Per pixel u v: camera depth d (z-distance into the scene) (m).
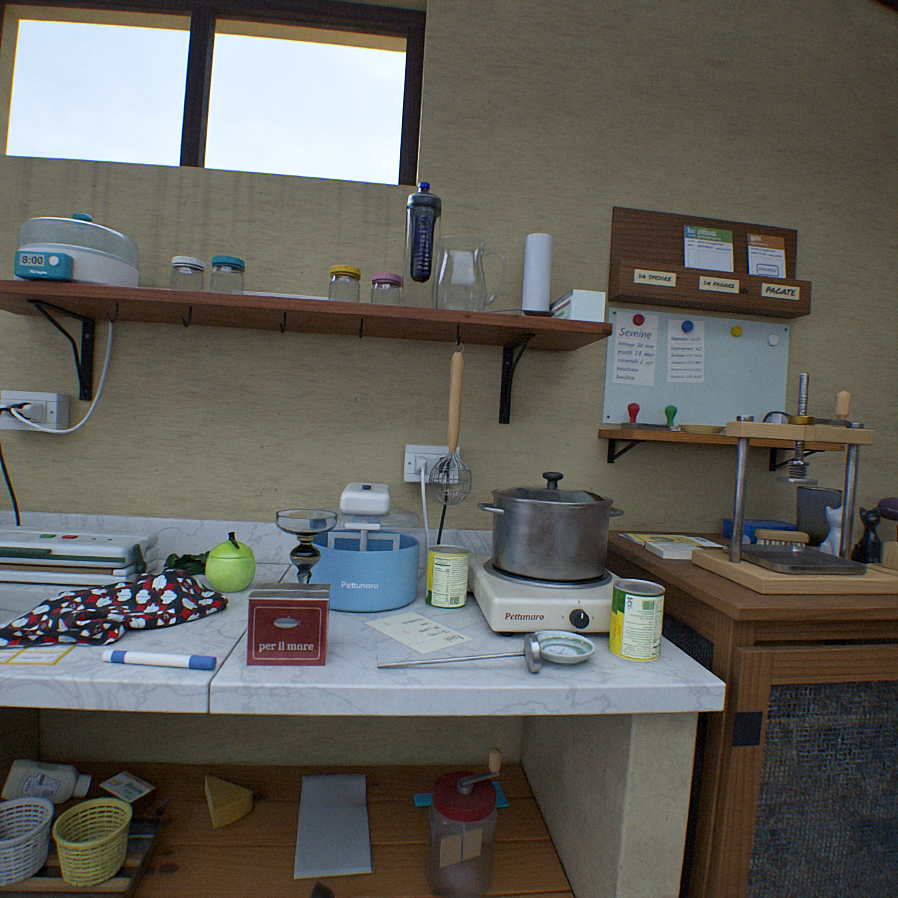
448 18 1.243
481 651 0.796
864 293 1.381
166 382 1.203
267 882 0.898
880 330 1.389
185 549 1.196
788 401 1.367
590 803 0.876
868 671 0.769
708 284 1.261
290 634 0.708
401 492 1.268
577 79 1.281
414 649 0.788
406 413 1.263
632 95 1.297
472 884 0.922
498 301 1.277
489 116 1.261
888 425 1.402
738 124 1.329
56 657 0.677
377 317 1.008
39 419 1.118
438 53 1.243
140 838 0.966
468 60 1.252
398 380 1.259
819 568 0.828
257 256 1.216
